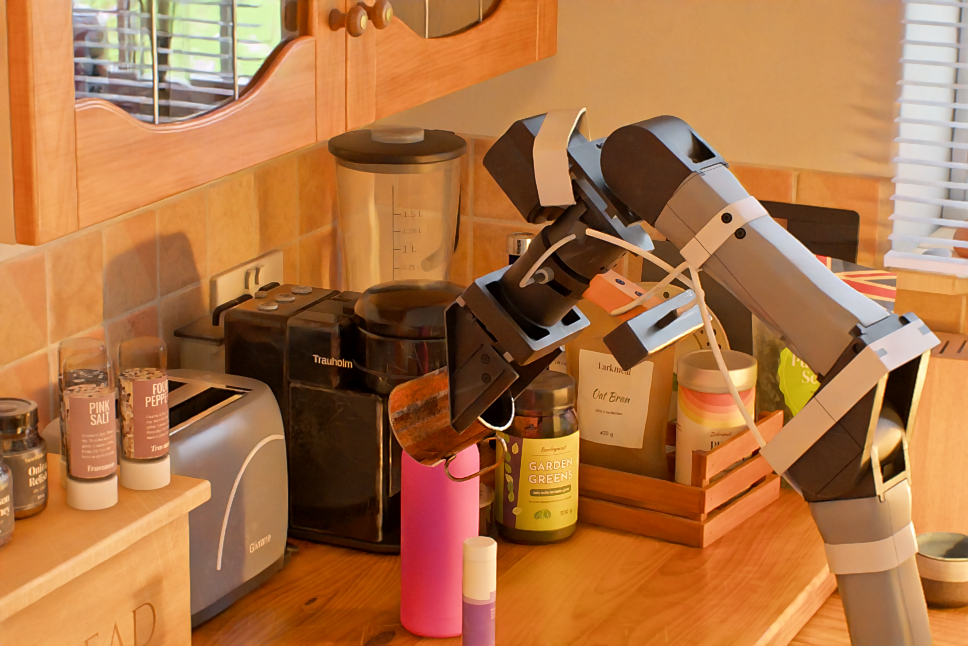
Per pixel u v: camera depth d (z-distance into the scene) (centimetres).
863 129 271.6
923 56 275.3
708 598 239.2
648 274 283.2
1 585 187.9
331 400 246.2
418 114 294.3
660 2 278.0
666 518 253.7
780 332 176.1
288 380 248.0
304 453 249.1
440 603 227.2
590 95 284.4
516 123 184.6
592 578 243.8
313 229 285.7
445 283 248.5
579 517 259.3
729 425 259.2
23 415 199.9
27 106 184.9
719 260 177.2
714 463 251.3
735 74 276.4
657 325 182.5
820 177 274.5
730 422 259.1
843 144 273.0
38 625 192.5
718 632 231.0
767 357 267.6
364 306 244.0
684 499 252.0
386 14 229.9
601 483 256.9
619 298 184.8
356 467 246.9
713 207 176.7
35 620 192.0
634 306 183.2
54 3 185.8
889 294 260.9
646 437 265.9
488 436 193.5
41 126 186.3
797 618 239.0
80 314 242.9
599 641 228.6
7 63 185.1
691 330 186.2
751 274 175.9
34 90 184.8
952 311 271.9
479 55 257.9
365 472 246.6
